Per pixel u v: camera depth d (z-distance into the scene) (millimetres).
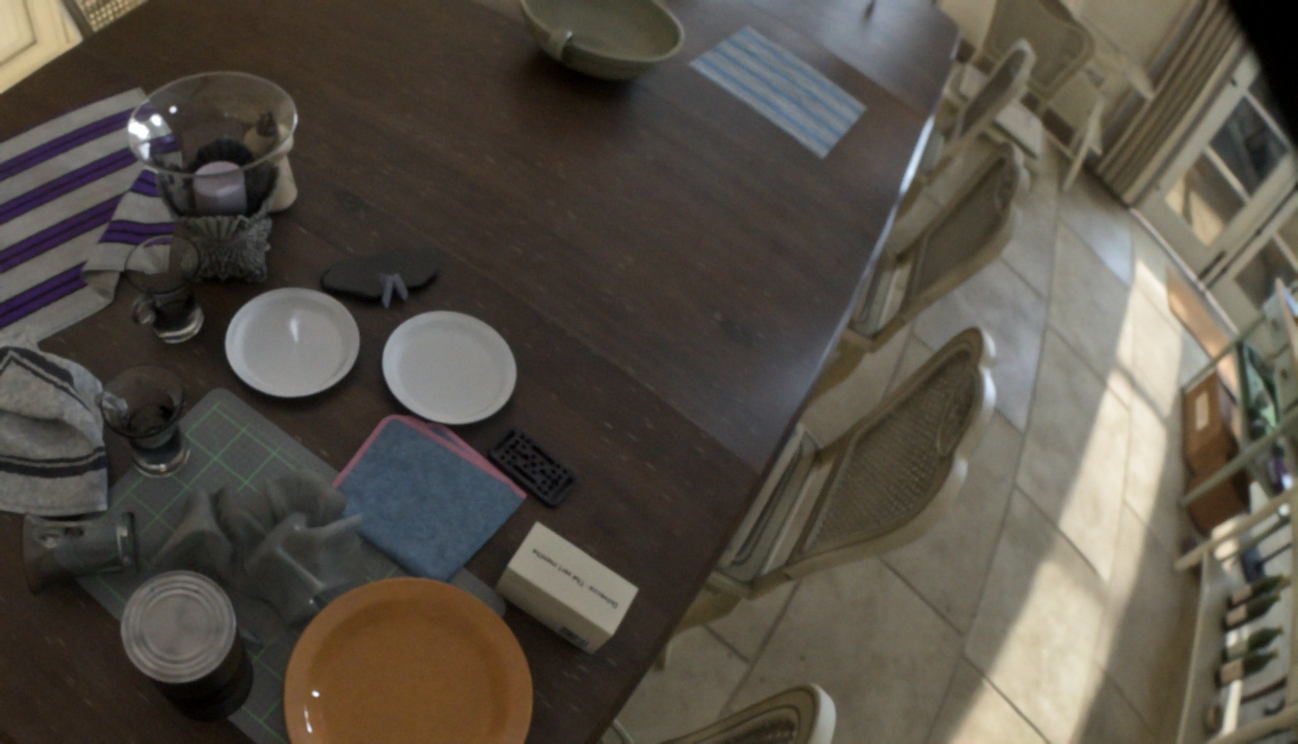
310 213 1170
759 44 1427
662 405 1046
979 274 2175
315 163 1215
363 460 1003
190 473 999
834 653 1666
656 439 1025
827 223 1205
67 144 1242
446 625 914
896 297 2100
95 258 1117
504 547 966
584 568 875
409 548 952
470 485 988
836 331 1110
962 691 1614
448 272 1127
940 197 2322
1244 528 1365
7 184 1207
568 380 1058
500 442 1020
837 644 1675
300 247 1143
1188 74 1676
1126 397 2004
